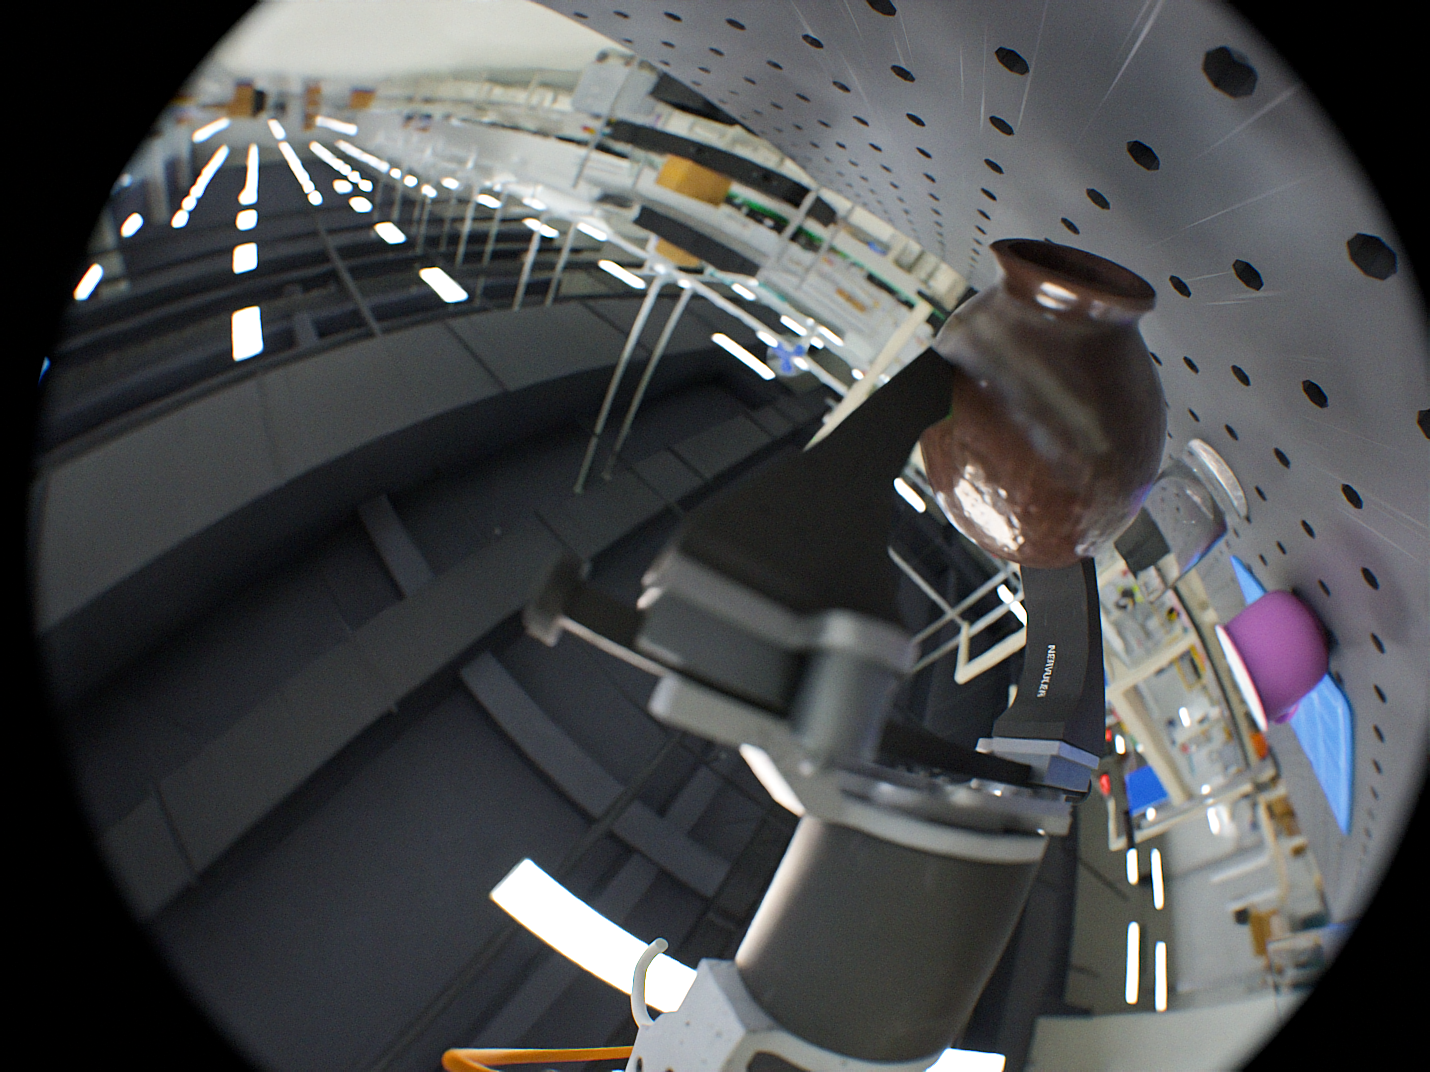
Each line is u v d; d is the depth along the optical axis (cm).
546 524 406.0
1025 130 7.8
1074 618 9.9
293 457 179.3
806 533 6.1
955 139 12.3
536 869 136.1
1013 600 353.4
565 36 120.4
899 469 7.2
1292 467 6.6
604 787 307.3
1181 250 6.2
